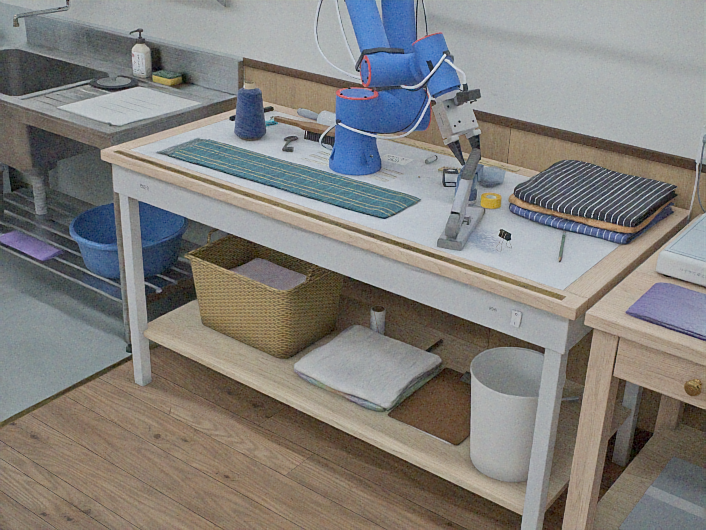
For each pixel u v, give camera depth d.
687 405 2.698
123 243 2.896
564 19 2.536
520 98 2.693
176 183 2.605
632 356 1.951
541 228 2.342
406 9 2.592
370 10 2.439
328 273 2.894
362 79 2.411
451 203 2.472
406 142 2.901
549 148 2.691
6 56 3.854
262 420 2.948
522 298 2.041
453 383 2.791
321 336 3.003
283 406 3.020
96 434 2.856
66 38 3.786
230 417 2.957
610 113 2.546
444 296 2.195
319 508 2.587
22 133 3.299
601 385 2.017
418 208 2.434
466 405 2.690
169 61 3.470
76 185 4.134
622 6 2.430
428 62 2.300
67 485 2.641
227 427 2.909
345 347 2.882
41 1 3.855
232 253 3.134
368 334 2.960
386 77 2.371
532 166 2.743
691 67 2.376
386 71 2.364
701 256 2.081
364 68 2.387
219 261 3.092
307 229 2.362
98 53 3.698
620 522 2.289
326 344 2.901
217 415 2.964
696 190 2.474
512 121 2.726
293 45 3.132
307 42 3.092
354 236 2.274
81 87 3.374
